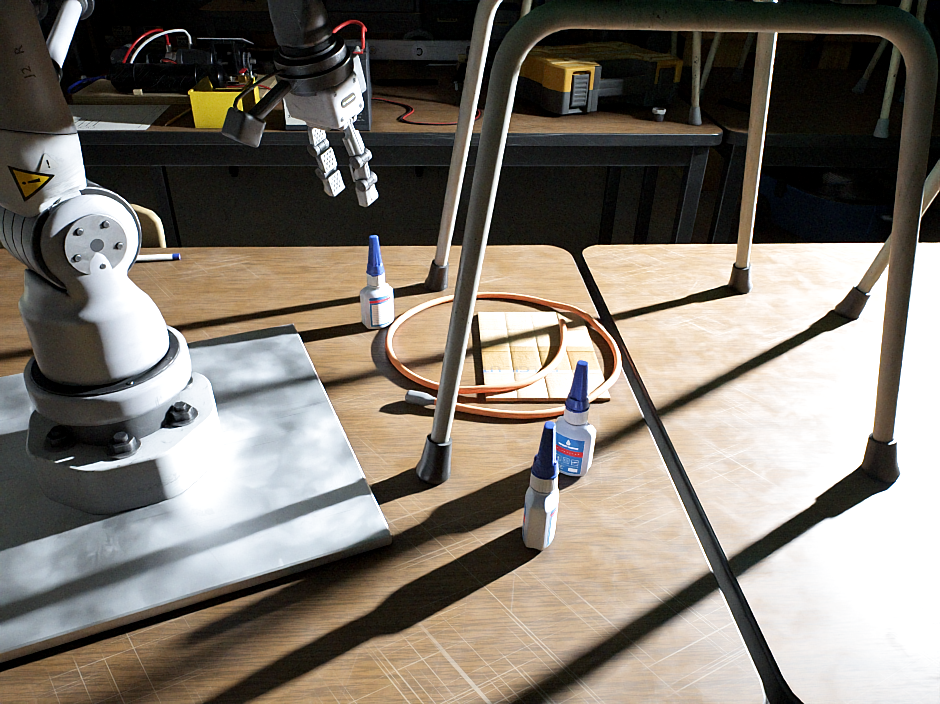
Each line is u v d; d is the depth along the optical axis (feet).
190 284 3.035
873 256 3.430
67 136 1.517
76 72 15.081
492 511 1.948
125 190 10.846
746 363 2.604
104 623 1.586
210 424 1.968
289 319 2.803
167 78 5.512
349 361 2.560
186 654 1.563
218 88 5.491
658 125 5.369
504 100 1.610
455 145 2.650
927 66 1.606
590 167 12.263
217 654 1.564
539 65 5.565
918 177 1.713
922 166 1.704
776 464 2.137
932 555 1.848
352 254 3.323
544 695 1.500
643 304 2.970
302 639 1.600
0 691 1.482
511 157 5.319
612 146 5.323
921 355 2.677
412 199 10.783
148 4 19.556
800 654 1.595
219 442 2.032
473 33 2.406
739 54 10.168
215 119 5.018
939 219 10.549
